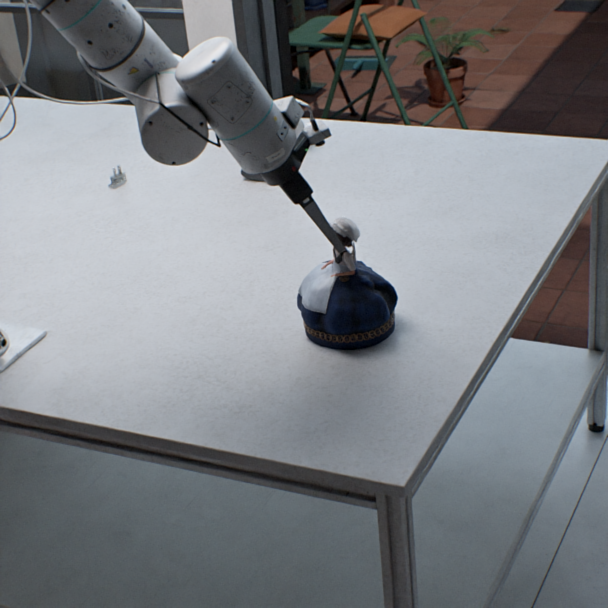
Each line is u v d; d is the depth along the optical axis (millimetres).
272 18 3164
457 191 2544
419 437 1792
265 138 1837
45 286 2338
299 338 2076
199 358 2049
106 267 2385
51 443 2784
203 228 2502
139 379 2008
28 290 2329
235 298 2223
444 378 1924
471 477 2530
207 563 2371
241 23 3042
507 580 2592
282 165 1886
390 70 5617
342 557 2350
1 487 2653
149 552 2416
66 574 2382
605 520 2731
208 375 1998
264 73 3165
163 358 2060
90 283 2331
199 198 2639
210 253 2396
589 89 5153
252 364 2016
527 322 3521
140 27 1838
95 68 1858
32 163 2916
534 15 6160
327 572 2316
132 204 2644
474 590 2236
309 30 4676
